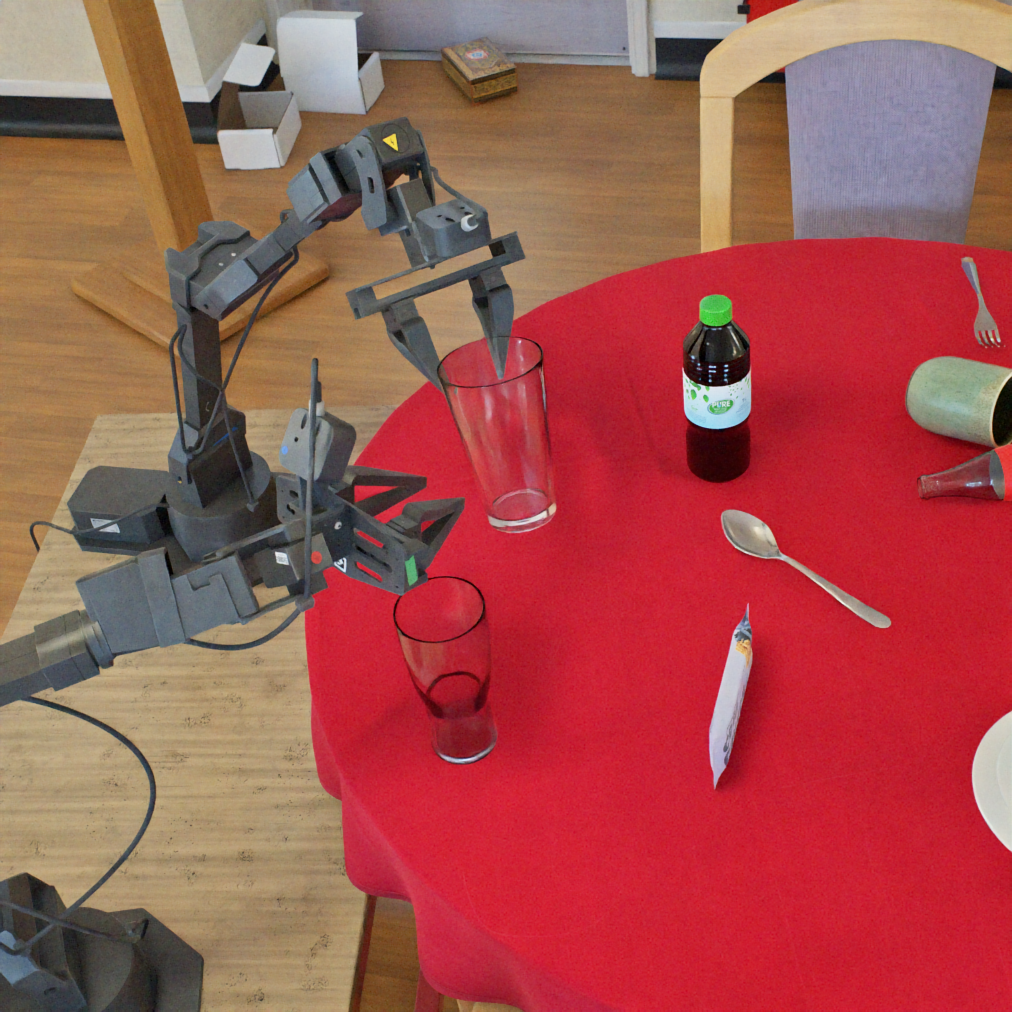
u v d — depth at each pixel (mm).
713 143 1907
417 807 1259
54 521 1878
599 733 1299
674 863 1196
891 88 1821
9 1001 1294
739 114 3585
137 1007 1316
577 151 3530
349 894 1437
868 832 1200
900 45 1806
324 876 1455
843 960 1120
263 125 3753
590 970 1133
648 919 1161
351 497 1214
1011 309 1684
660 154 3484
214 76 3690
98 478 1847
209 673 1665
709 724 1295
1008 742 1220
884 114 1838
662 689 1328
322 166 1271
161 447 1967
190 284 1475
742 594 1403
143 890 1463
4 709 1654
